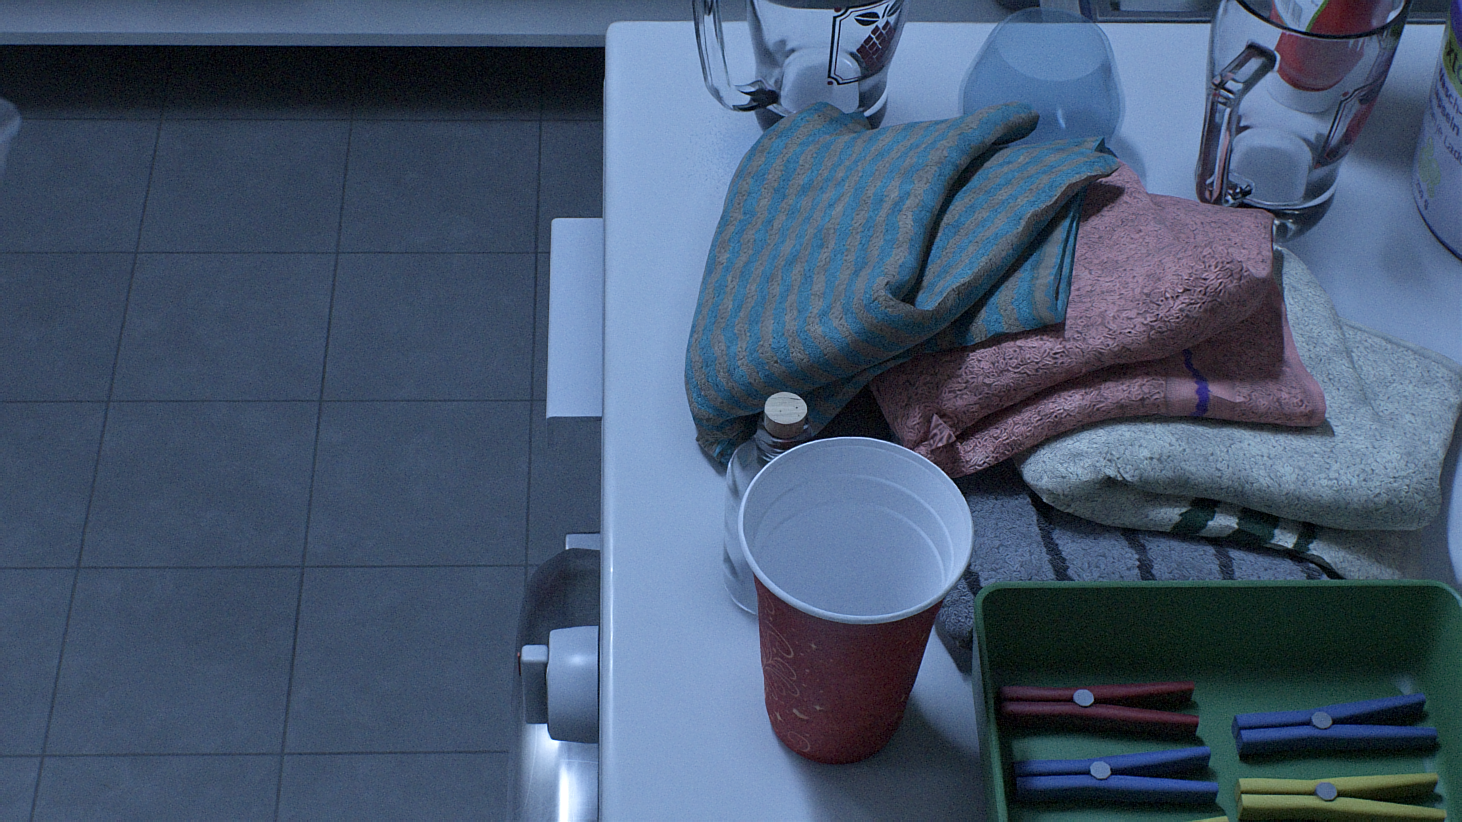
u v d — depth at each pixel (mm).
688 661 923
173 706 2102
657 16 2484
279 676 2126
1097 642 912
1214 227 996
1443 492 990
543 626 1162
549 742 1099
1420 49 1175
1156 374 923
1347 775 895
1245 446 921
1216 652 918
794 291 955
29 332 2386
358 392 2347
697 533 964
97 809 2031
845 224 964
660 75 1145
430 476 2281
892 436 977
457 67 2666
